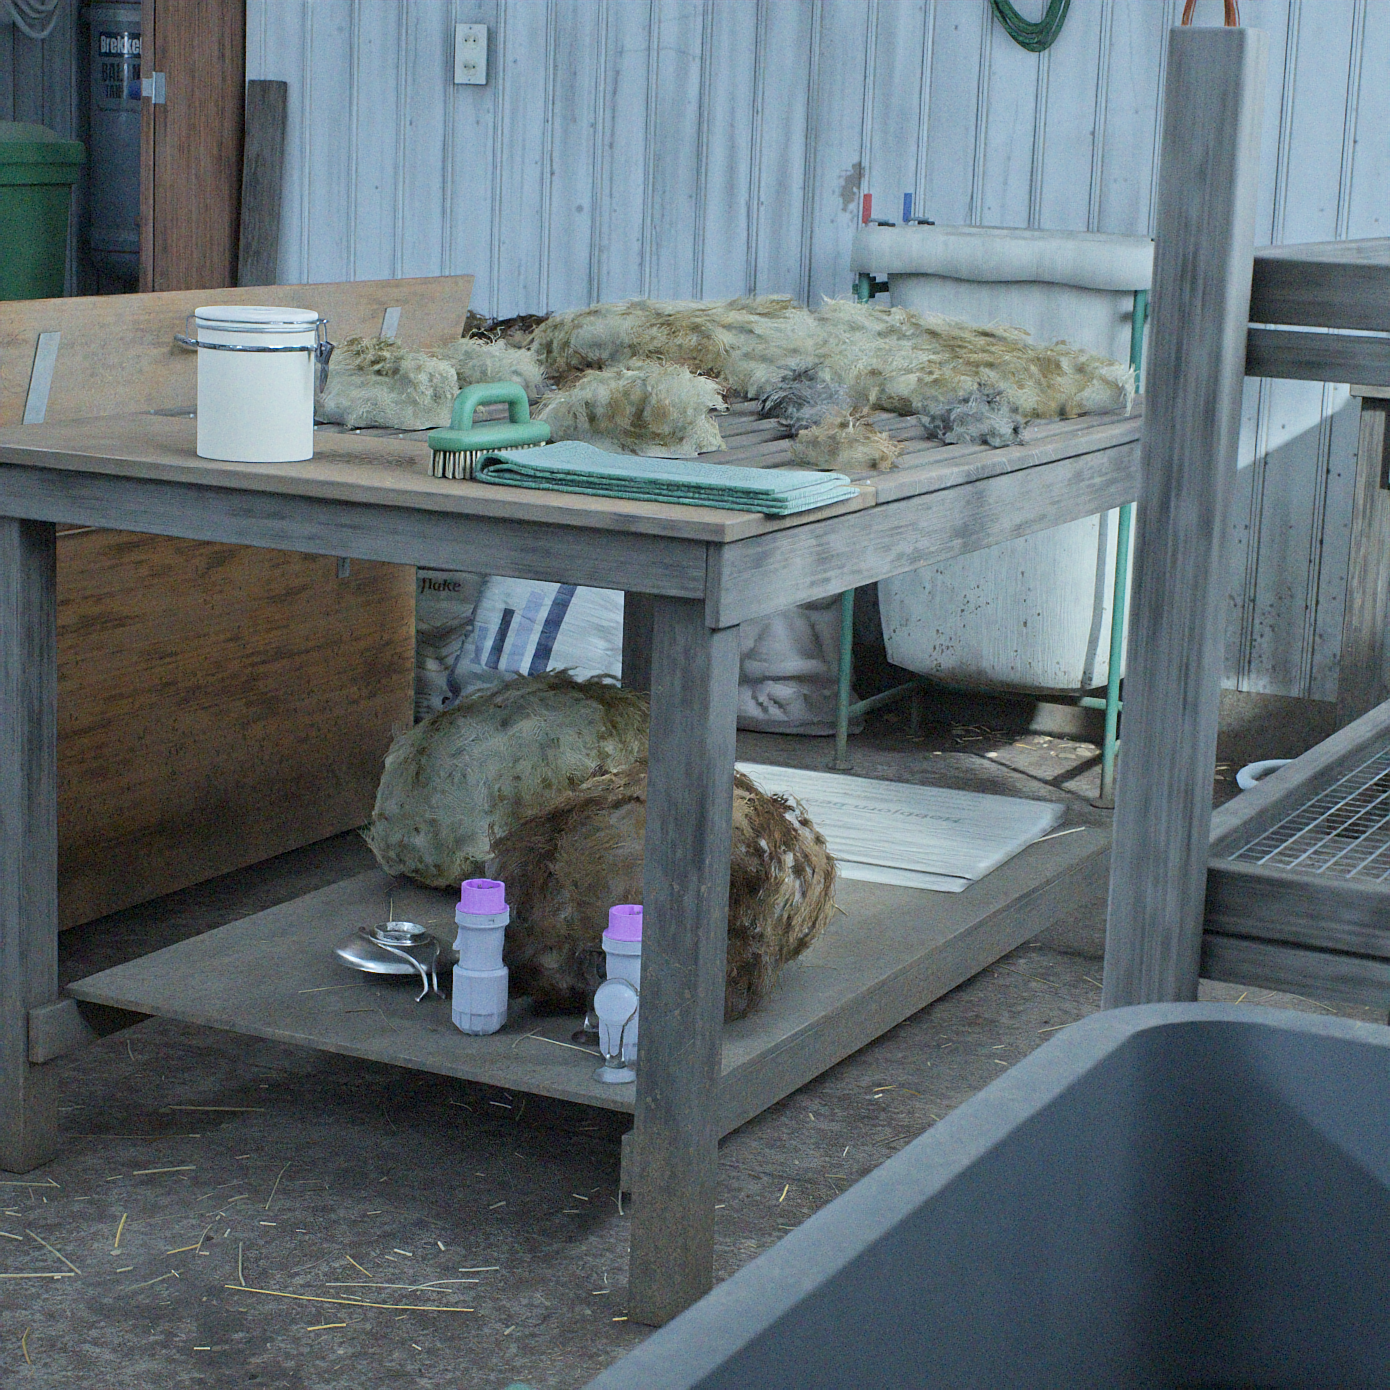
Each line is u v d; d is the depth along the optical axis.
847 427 3.195
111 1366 2.824
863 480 3.100
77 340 3.837
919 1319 1.099
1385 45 5.411
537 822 3.319
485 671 5.460
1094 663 5.349
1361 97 5.445
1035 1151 1.205
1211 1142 1.339
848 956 3.575
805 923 3.410
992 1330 1.167
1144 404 1.456
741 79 5.990
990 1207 1.161
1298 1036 1.328
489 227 6.303
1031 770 5.594
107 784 4.140
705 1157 2.946
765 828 3.290
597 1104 3.036
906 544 3.172
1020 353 3.907
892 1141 3.534
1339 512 5.584
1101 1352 1.285
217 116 6.472
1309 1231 1.331
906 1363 1.089
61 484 3.105
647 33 6.067
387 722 4.782
